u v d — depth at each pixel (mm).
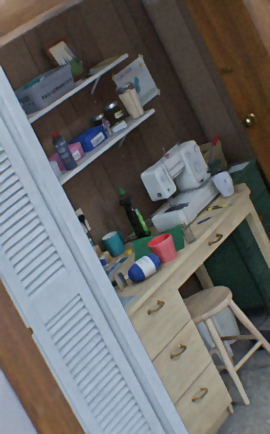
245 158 5720
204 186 5029
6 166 3832
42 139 4852
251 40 5213
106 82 5258
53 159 4784
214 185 5073
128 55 5425
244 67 5298
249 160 5503
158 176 4833
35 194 3910
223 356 4649
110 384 4033
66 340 3897
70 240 3972
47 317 3842
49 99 4674
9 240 3790
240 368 5029
